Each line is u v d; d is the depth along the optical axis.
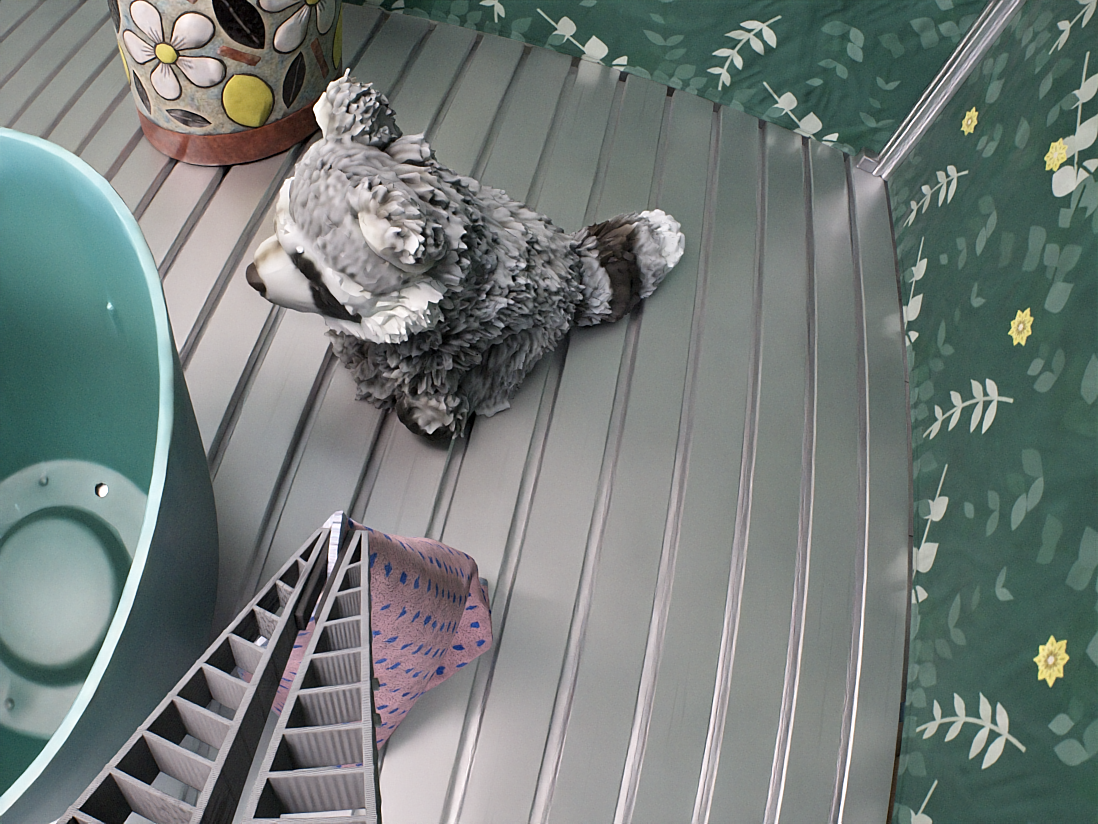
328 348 0.480
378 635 0.229
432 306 0.344
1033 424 0.398
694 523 0.475
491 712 0.398
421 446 0.462
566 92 0.659
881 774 0.418
